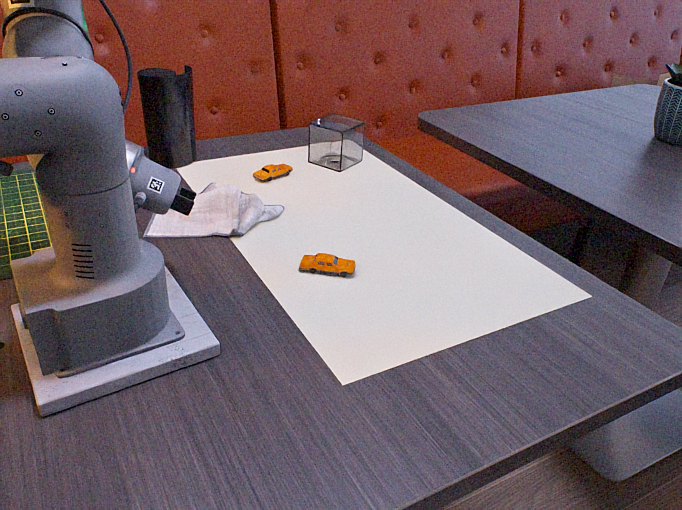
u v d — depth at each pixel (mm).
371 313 700
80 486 477
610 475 1414
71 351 552
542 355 649
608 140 1311
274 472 497
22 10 566
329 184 1026
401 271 786
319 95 1985
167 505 466
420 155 2012
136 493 474
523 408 577
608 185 1084
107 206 530
